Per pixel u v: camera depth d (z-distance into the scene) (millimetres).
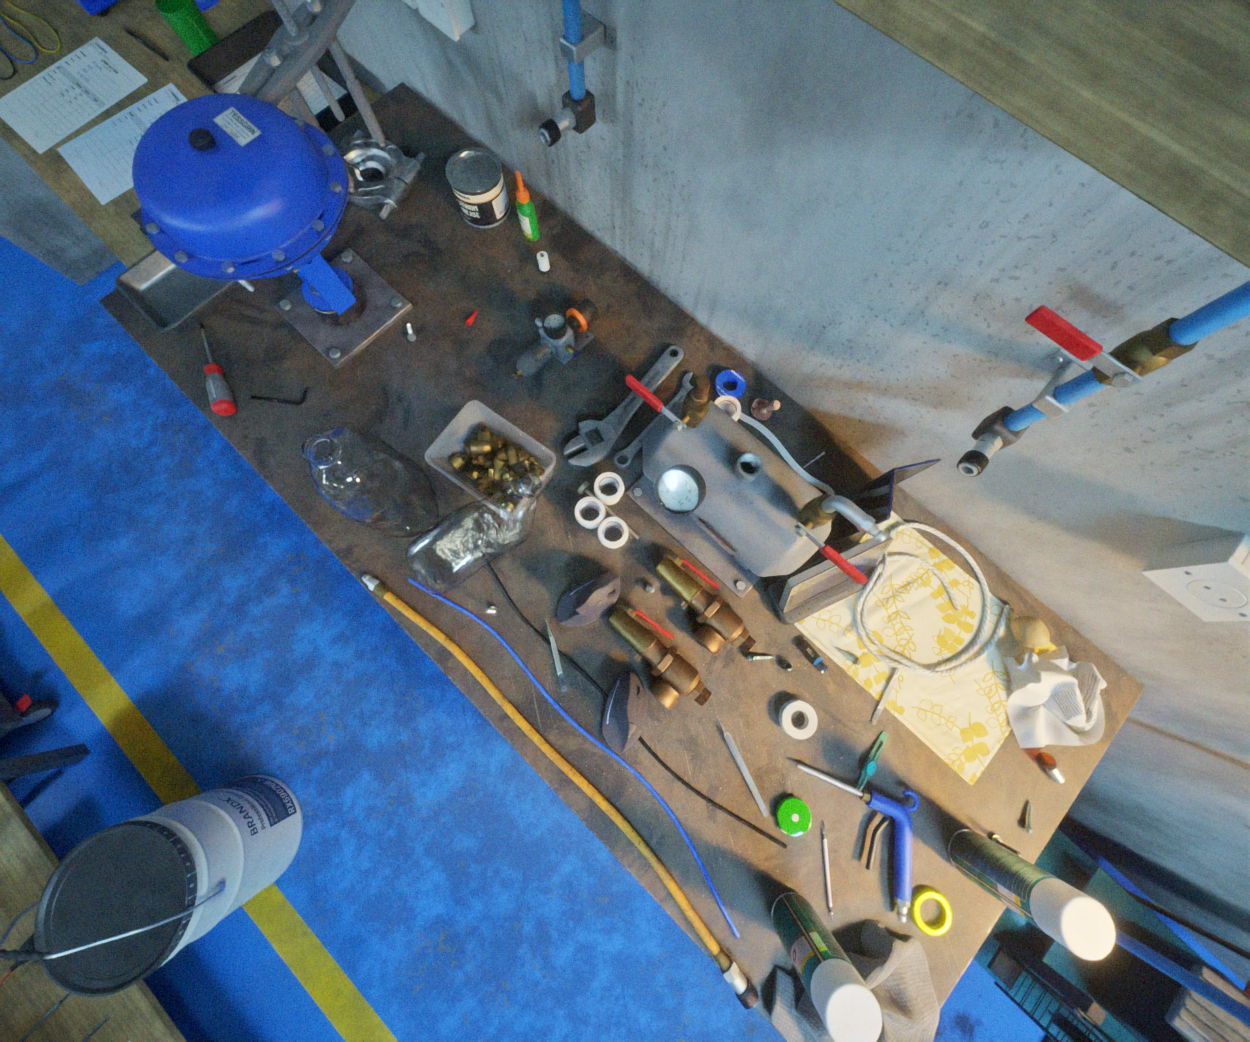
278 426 851
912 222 515
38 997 1174
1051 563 732
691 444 657
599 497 783
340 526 810
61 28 1195
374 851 1446
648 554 805
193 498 1692
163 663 1564
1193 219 199
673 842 707
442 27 758
